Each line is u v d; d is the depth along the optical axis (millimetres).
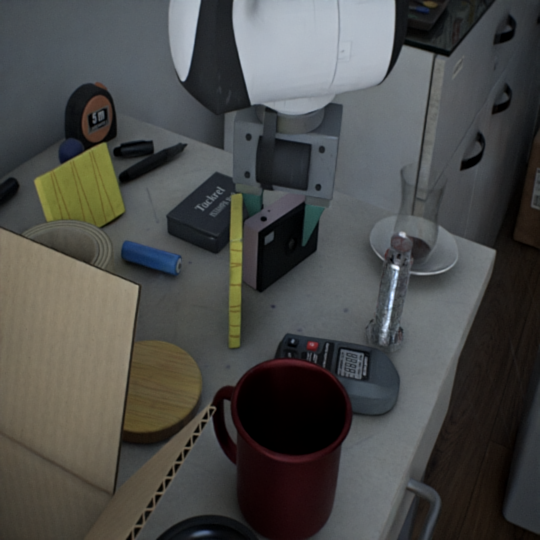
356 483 555
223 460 566
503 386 2045
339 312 716
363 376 609
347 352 633
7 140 900
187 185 891
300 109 620
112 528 293
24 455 400
